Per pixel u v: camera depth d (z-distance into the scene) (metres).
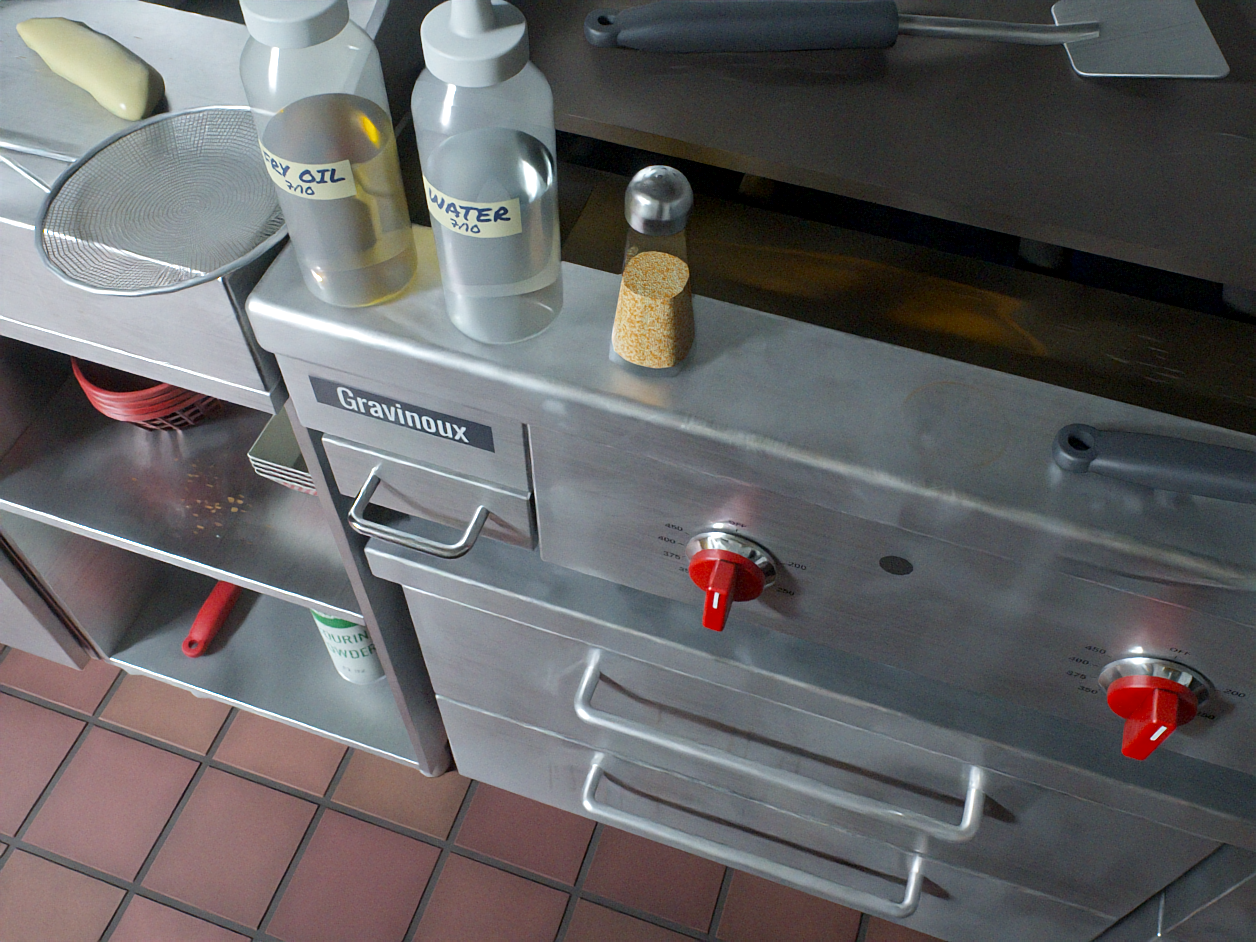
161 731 1.420
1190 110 0.683
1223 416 0.597
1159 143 0.666
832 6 0.697
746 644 0.810
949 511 0.535
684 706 0.908
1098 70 0.694
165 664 1.287
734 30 0.692
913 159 0.656
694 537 0.643
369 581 0.911
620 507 0.649
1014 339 0.626
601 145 0.748
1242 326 0.633
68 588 1.186
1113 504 0.526
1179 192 0.642
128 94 0.660
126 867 1.326
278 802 1.371
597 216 0.678
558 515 0.679
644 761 1.040
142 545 0.991
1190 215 0.631
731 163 0.665
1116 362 0.618
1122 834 0.833
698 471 0.577
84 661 1.283
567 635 0.852
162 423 1.048
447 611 0.913
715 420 0.552
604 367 0.570
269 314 0.593
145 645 1.300
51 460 1.041
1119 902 0.930
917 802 0.906
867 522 0.584
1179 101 0.688
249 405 0.696
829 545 0.611
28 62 0.704
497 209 0.502
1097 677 0.626
